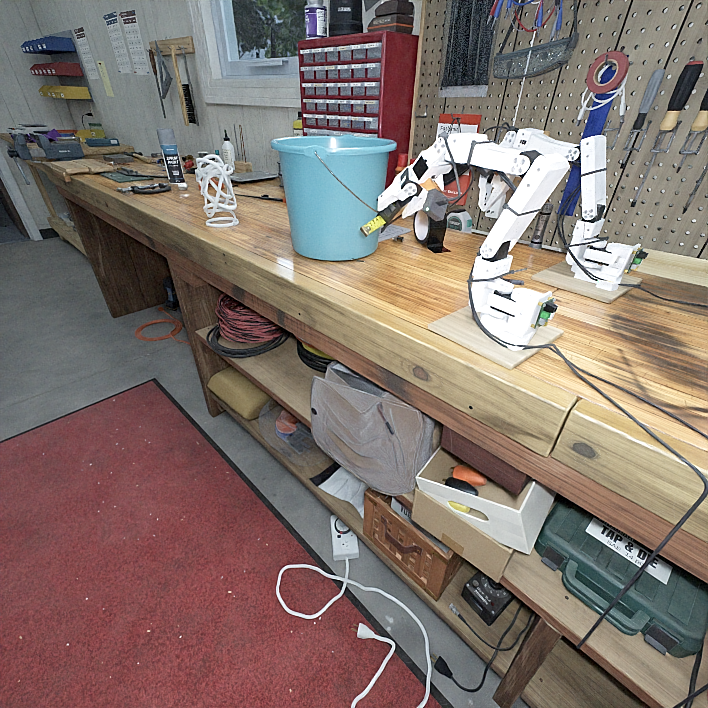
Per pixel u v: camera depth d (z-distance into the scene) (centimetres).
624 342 61.4
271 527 132.2
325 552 125.7
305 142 95.0
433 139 119.4
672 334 63.5
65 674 100.1
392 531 102.1
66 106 363.5
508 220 52.6
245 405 147.8
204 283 130.2
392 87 112.3
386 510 99.5
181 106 207.4
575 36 84.4
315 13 119.6
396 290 77.4
